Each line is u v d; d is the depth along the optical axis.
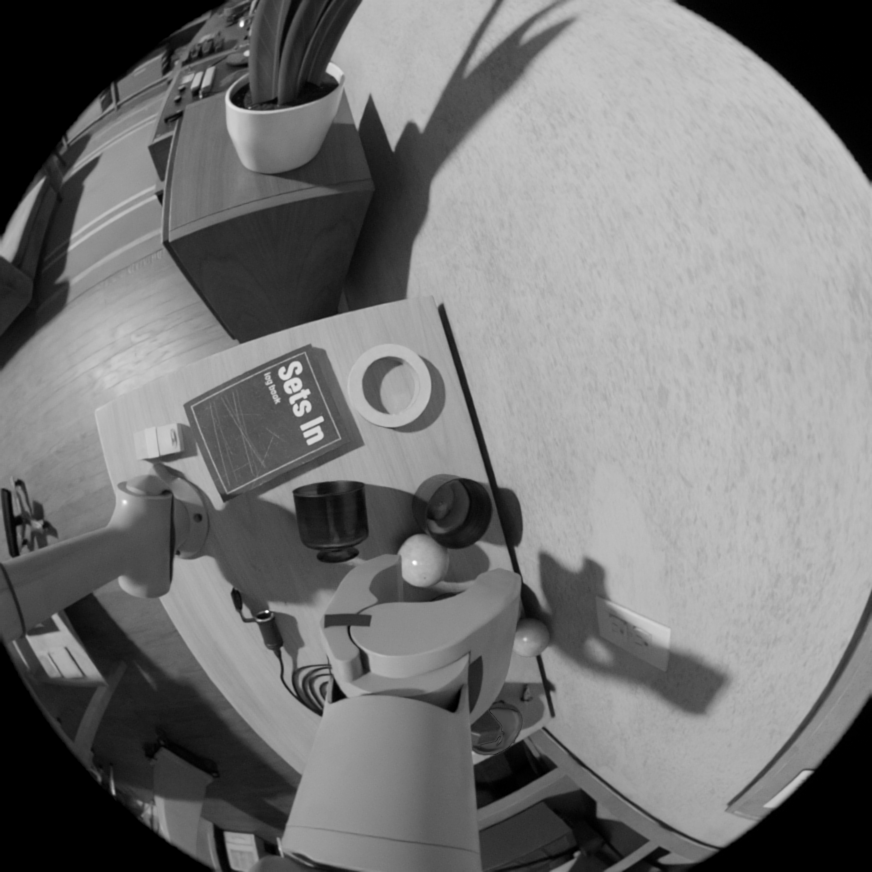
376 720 0.094
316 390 0.403
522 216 0.285
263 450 0.381
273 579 0.396
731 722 0.180
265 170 0.322
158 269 0.907
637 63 0.100
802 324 0.111
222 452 0.361
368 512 0.444
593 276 0.246
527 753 1.011
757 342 0.144
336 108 0.272
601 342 0.266
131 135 0.644
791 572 0.143
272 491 0.398
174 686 0.905
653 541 0.273
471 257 0.387
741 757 0.148
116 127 0.541
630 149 0.158
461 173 0.333
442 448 0.480
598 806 0.522
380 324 0.444
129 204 0.778
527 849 0.332
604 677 0.396
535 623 0.492
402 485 0.460
